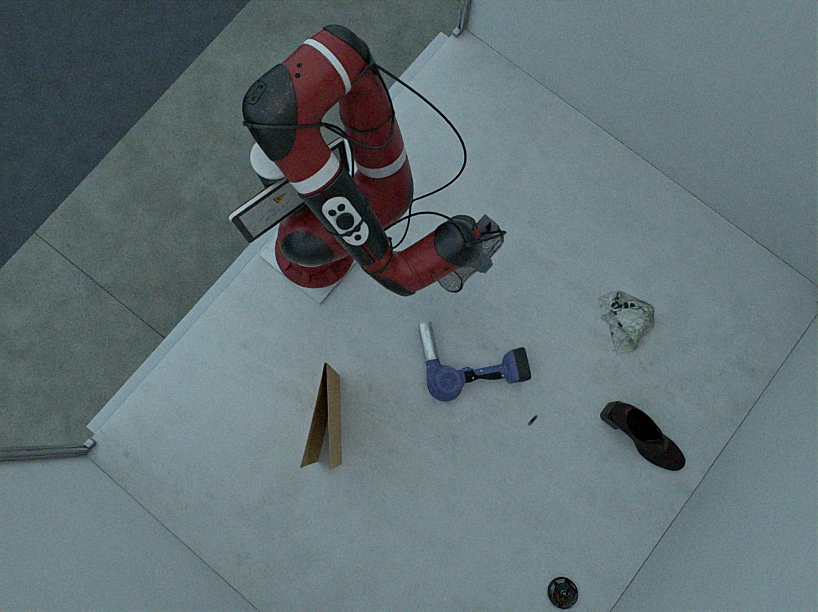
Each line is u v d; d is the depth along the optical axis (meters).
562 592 1.585
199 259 2.535
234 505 1.638
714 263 1.778
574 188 1.814
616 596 1.608
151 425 1.673
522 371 1.643
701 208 1.808
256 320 1.730
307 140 1.066
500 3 1.705
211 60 2.700
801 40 1.206
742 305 1.756
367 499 1.645
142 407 1.682
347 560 1.616
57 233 2.547
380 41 2.728
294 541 1.623
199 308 1.737
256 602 1.594
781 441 1.458
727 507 1.463
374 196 1.383
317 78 1.040
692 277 1.769
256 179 2.602
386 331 1.729
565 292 1.756
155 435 1.668
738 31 1.282
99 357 2.456
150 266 2.527
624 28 1.481
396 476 1.657
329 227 1.176
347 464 1.661
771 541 1.237
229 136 2.636
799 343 1.725
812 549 1.122
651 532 1.639
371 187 1.374
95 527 1.349
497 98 1.864
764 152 1.500
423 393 1.698
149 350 2.464
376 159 1.287
